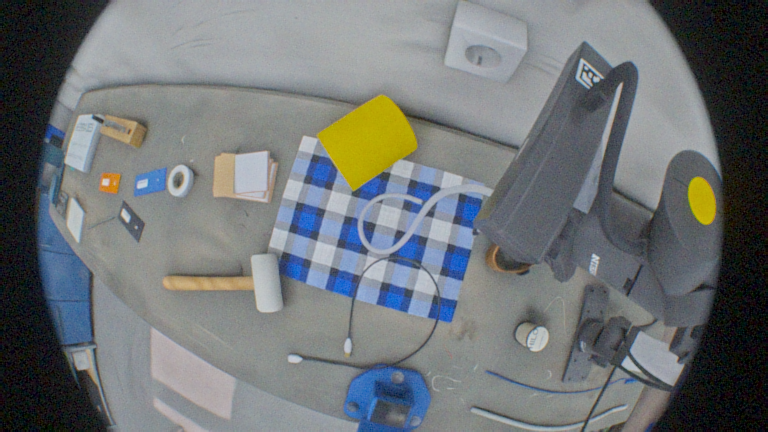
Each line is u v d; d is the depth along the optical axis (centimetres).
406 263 49.4
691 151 7.0
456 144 52.0
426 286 48.8
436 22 29.6
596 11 16.8
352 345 48.3
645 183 42.8
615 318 35.3
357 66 44.0
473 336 47.7
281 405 130.9
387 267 49.5
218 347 48.7
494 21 23.9
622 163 41.5
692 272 6.3
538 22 23.2
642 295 12.4
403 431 37.7
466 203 50.3
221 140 53.9
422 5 27.2
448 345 47.7
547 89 34.0
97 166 55.8
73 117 61.1
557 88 12.5
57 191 54.8
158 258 51.4
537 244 11.0
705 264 5.2
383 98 43.2
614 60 21.7
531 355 46.6
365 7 29.7
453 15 27.4
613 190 53.6
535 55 28.7
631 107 7.4
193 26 35.5
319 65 45.9
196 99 55.7
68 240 53.6
